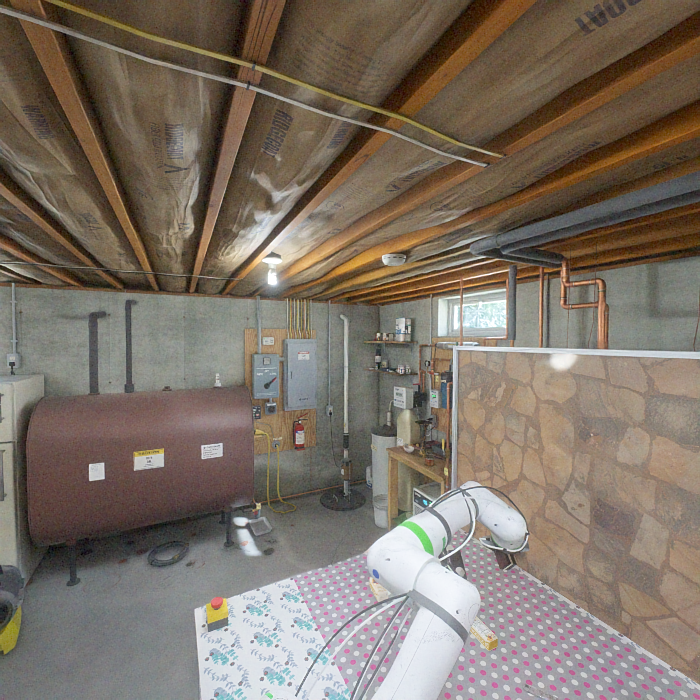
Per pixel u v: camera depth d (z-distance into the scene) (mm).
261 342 3601
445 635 672
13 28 520
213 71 592
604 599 1180
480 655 1061
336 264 2219
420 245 1692
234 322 3488
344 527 3238
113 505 2447
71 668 1802
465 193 1057
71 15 488
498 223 1333
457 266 2180
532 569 1427
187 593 2371
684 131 736
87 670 1793
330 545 2951
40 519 2257
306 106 647
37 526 2254
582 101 646
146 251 1989
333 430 4032
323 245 1820
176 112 673
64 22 512
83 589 2390
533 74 569
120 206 1163
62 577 2507
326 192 1055
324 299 3979
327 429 3996
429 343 3431
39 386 2684
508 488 1532
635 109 692
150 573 2571
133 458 2498
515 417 1499
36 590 2368
